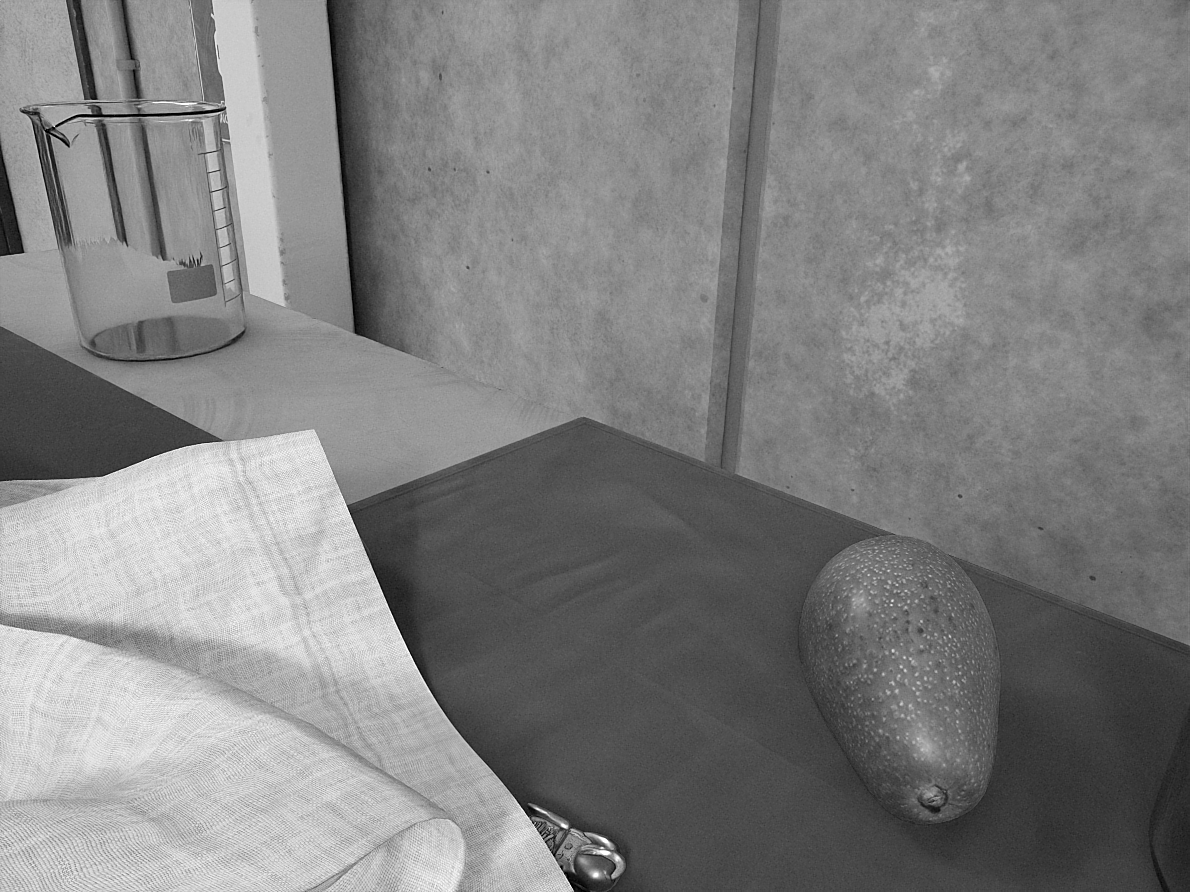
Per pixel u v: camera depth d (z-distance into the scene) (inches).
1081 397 26.87
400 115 44.36
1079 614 14.02
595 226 37.85
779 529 16.21
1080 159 25.16
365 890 8.17
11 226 99.20
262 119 43.95
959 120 27.01
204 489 12.16
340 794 7.42
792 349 33.09
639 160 35.37
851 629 10.32
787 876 9.56
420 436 19.61
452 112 41.79
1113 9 23.69
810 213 31.11
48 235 94.12
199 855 6.69
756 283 33.34
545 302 41.14
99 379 21.72
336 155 46.93
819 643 10.63
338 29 45.76
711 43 31.85
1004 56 25.72
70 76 79.21
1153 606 27.14
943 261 28.50
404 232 46.75
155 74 60.19
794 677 12.51
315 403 21.17
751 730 11.55
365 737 11.12
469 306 44.87
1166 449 25.73
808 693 12.21
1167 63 23.24
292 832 6.95
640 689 12.22
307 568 12.30
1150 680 12.61
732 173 32.92
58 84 81.46
